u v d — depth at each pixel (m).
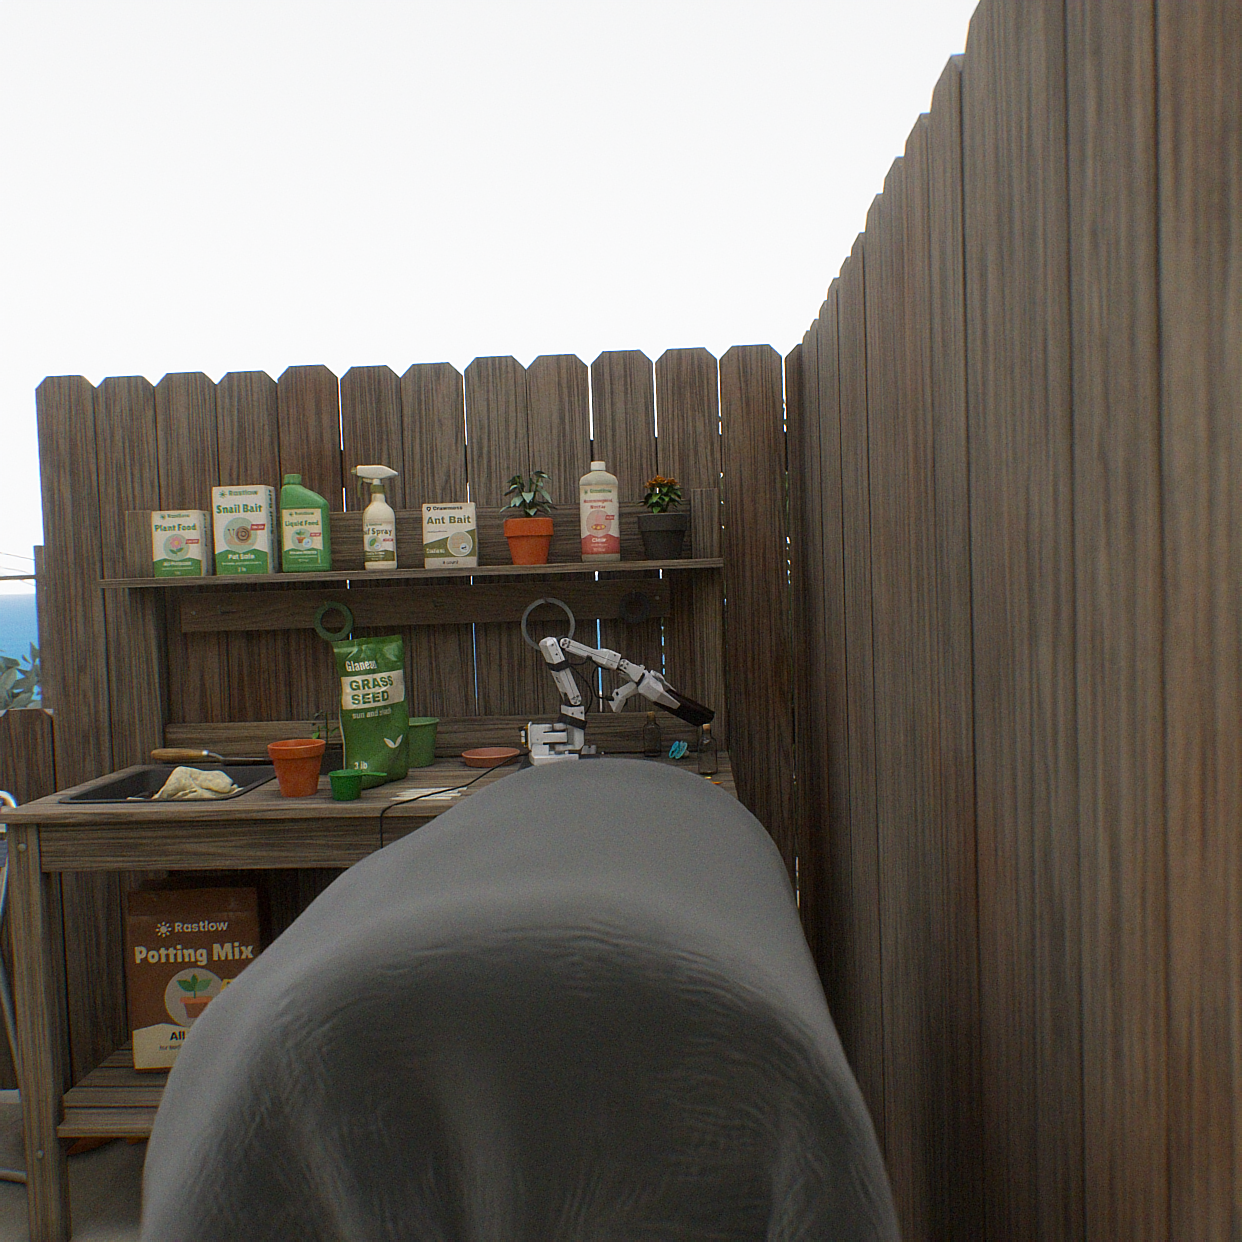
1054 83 0.798
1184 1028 0.638
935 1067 1.307
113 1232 2.145
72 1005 2.685
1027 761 0.912
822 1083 0.683
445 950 0.713
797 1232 0.672
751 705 2.543
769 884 1.031
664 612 2.486
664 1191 0.707
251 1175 0.715
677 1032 0.686
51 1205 2.092
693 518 2.453
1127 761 0.705
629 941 0.715
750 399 2.512
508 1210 0.689
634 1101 0.696
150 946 2.297
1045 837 0.872
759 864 1.077
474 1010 0.689
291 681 2.610
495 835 1.012
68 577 2.637
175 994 2.301
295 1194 0.721
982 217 1.001
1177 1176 0.653
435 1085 0.710
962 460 1.094
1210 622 0.591
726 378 2.513
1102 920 0.757
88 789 2.240
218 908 2.302
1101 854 0.755
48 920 2.086
